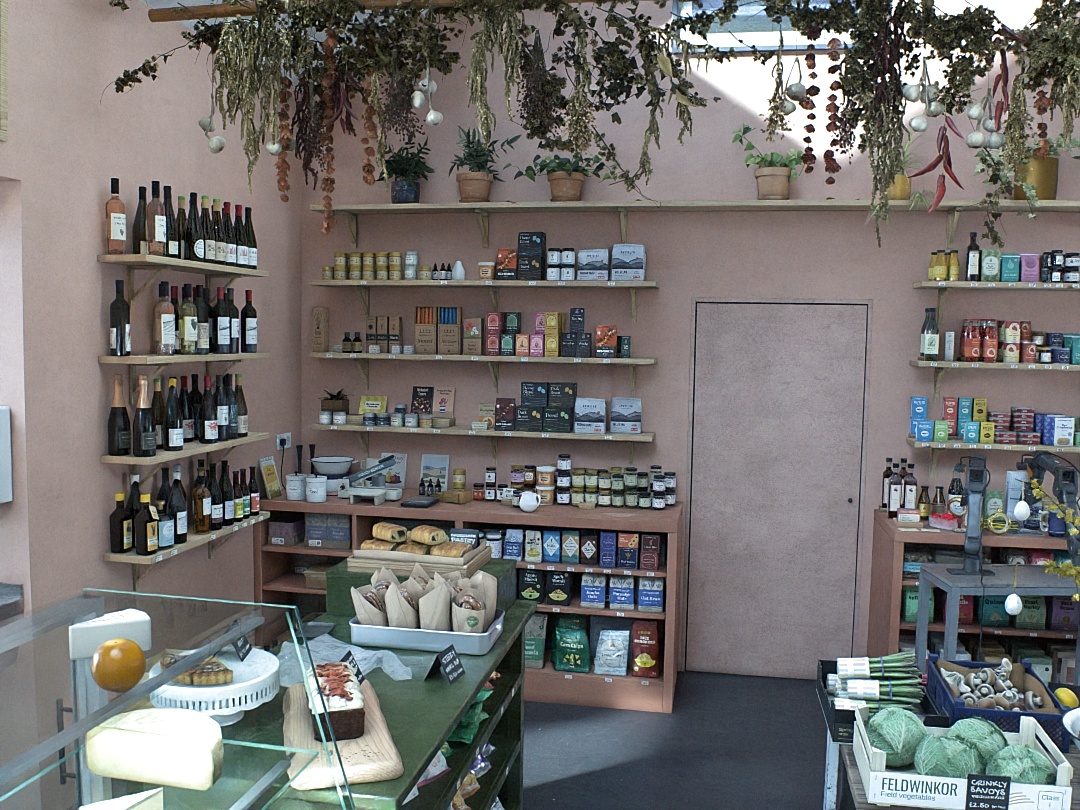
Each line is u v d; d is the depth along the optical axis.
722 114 4.892
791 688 4.901
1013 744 2.369
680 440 5.054
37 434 3.310
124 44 3.712
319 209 5.121
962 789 2.118
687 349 5.013
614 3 3.216
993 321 4.537
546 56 5.045
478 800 2.799
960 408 4.730
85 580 3.591
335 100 3.409
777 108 3.106
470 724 2.654
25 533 3.279
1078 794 2.201
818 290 4.863
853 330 4.845
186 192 4.204
